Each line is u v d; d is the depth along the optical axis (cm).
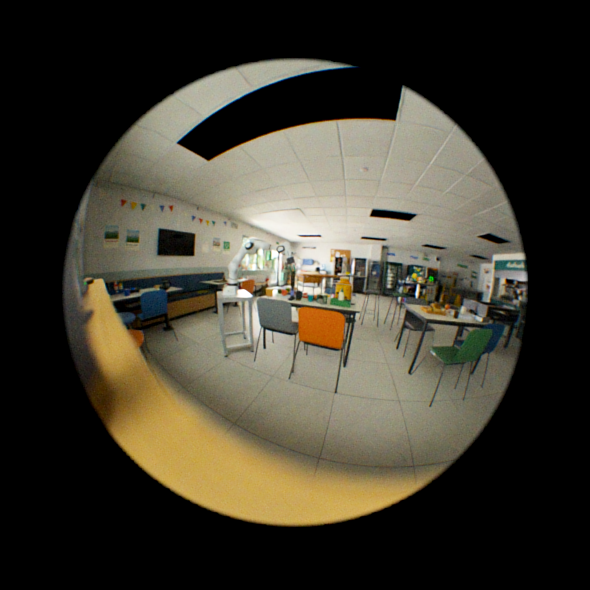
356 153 129.6
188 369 127.4
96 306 16.0
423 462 36.1
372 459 51.7
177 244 261.0
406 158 110.1
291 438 73.8
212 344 187.9
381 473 40.3
